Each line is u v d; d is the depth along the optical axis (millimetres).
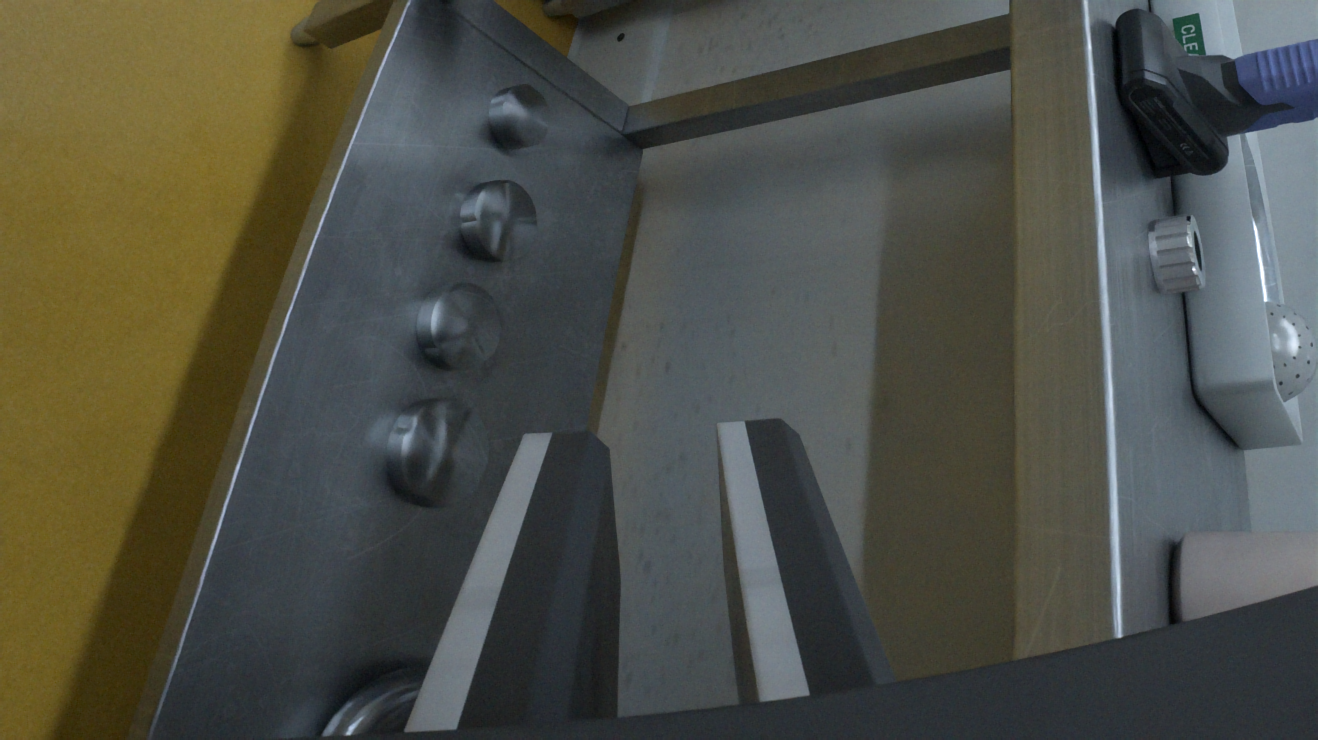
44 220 668
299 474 607
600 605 71
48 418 635
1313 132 798
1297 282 735
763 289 984
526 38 936
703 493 878
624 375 1006
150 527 684
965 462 781
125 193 737
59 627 602
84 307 682
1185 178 532
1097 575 286
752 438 91
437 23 832
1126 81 432
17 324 632
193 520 719
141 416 703
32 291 648
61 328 661
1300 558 327
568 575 63
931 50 898
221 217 819
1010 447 771
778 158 1078
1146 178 464
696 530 858
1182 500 396
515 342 832
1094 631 276
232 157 844
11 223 644
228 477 563
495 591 59
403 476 666
